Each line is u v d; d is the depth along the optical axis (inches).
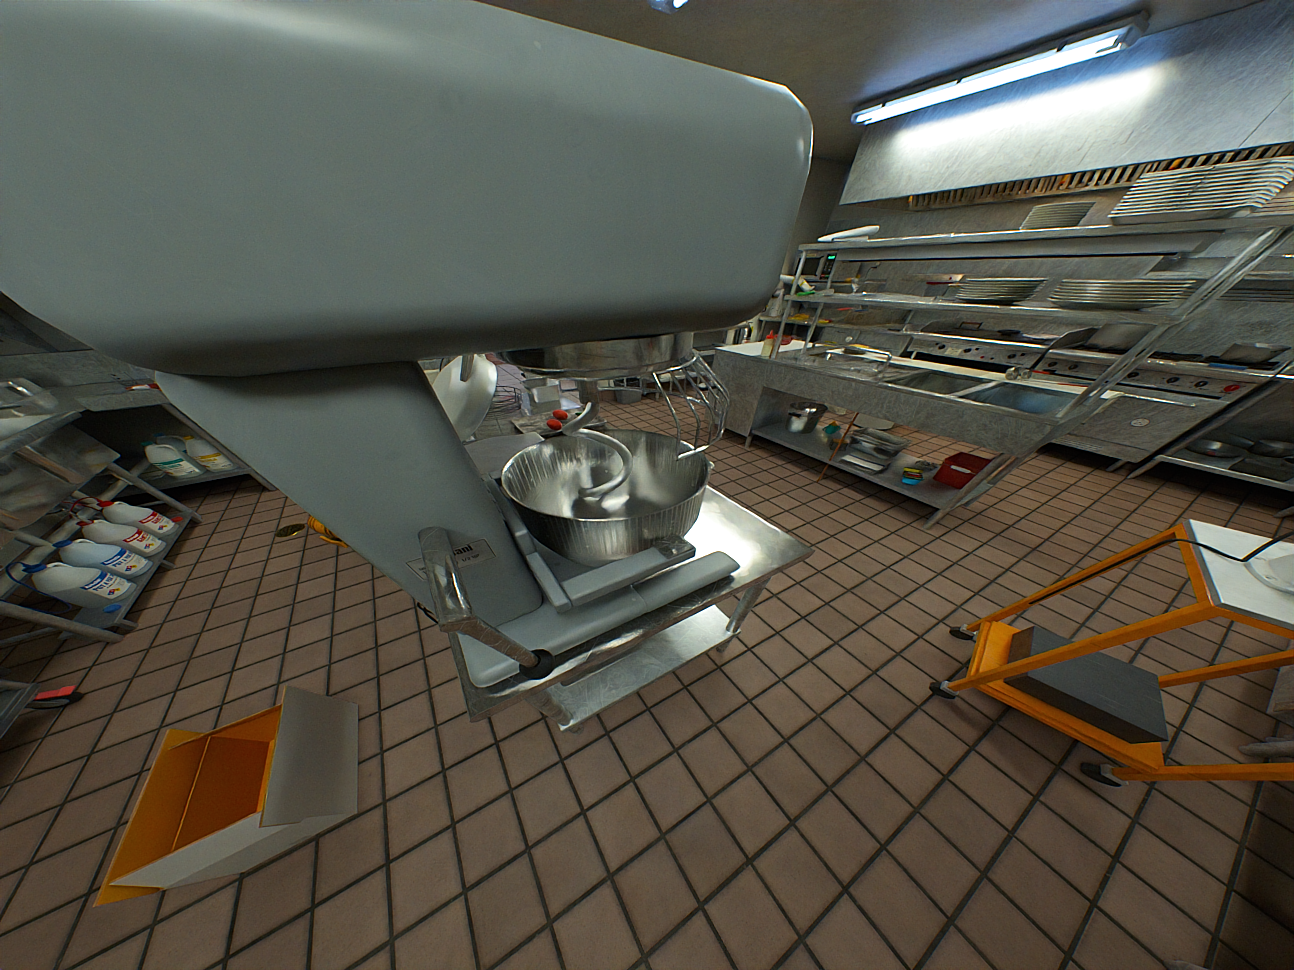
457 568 12.02
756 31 57.44
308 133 5.55
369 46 5.36
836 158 126.10
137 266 5.66
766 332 173.96
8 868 34.66
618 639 22.96
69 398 71.15
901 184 92.95
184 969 29.49
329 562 70.69
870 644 54.06
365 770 41.13
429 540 12.77
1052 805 37.79
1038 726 44.23
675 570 25.95
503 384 179.24
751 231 10.21
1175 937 30.31
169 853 27.05
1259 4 52.42
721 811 37.66
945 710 45.94
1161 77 60.40
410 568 14.49
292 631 57.18
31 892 33.28
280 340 7.22
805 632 55.95
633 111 7.26
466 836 36.24
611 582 16.78
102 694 48.93
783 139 8.99
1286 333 79.82
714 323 12.57
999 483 93.20
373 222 6.55
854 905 32.03
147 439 93.37
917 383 79.36
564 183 7.46
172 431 94.63
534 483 25.24
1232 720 44.56
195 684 50.04
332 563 70.43
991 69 66.32
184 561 71.41
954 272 122.56
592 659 22.10
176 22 4.56
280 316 6.88
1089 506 84.05
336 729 41.31
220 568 69.60
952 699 47.08
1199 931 30.57
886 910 31.76
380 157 6.06
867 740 43.15
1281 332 80.22
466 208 7.01
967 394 63.70
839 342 137.85
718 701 47.21
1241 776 29.67
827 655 52.63
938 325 119.43
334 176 5.96
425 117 5.99
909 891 32.71
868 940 30.37
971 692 47.83
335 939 30.74
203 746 36.43
